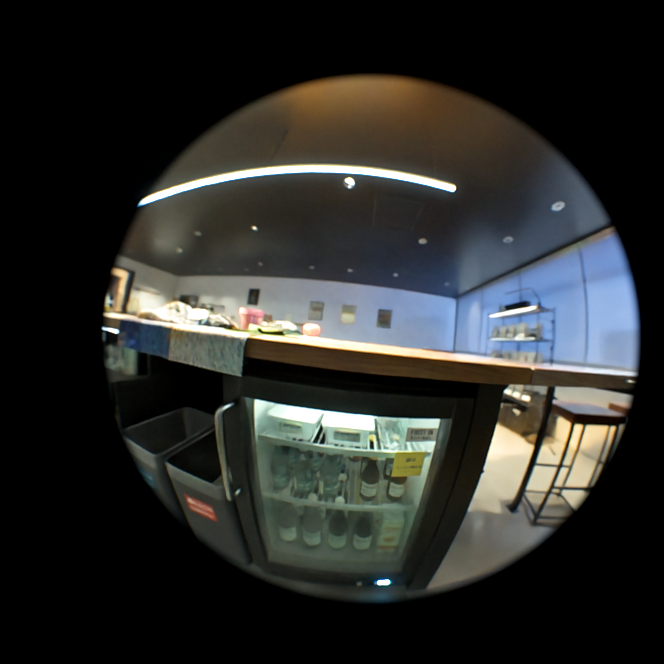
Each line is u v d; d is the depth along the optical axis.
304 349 0.290
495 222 1.292
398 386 0.347
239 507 0.268
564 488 0.457
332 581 0.294
